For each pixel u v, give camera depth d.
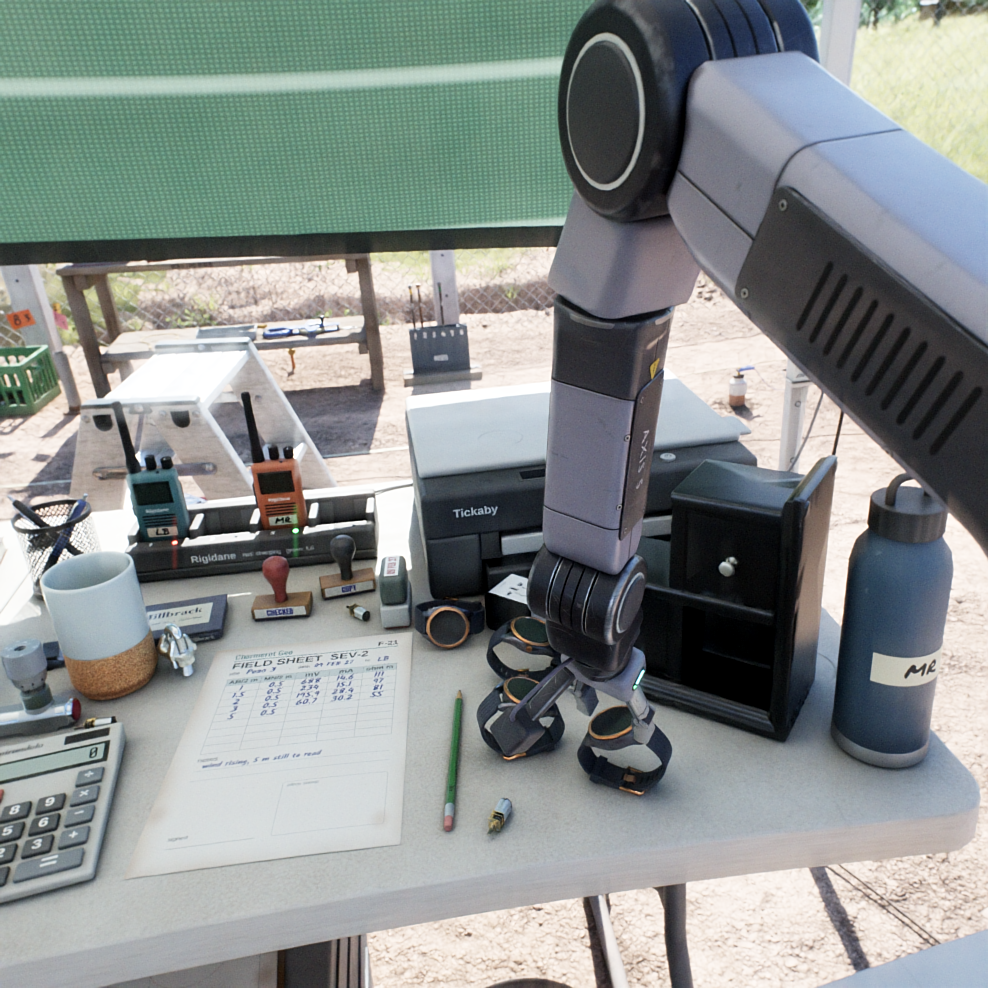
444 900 0.714
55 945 0.685
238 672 0.959
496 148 1.286
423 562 1.148
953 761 0.792
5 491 3.328
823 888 1.587
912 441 0.289
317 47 1.197
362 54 1.211
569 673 0.618
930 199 0.296
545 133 1.283
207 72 1.192
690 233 0.356
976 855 1.643
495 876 0.711
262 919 0.695
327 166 1.259
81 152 1.216
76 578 0.943
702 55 0.344
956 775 0.778
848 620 0.759
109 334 4.245
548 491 0.518
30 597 1.134
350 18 1.192
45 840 0.753
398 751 0.834
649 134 0.352
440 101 1.250
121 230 1.268
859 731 0.782
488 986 1.151
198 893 0.713
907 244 0.281
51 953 0.681
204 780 0.820
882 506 0.709
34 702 0.883
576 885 0.726
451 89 1.245
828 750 0.808
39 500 3.240
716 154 0.334
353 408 3.944
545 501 0.524
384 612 1.001
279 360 4.664
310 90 1.214
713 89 0.334
